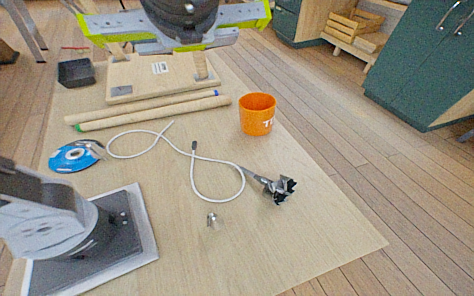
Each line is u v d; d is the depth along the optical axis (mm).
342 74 2029
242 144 511
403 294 886
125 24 210
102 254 334
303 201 408
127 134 547
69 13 3450
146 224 378
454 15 1086
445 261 962
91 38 212
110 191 426
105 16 206
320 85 1915
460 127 1509
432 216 1093
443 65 1183
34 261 333
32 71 2227
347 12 2202
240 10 229
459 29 1085
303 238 363
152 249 350
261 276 327
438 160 1325
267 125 500
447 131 1487
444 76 1196
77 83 687
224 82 698
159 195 426
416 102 1372
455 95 1183
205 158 478
